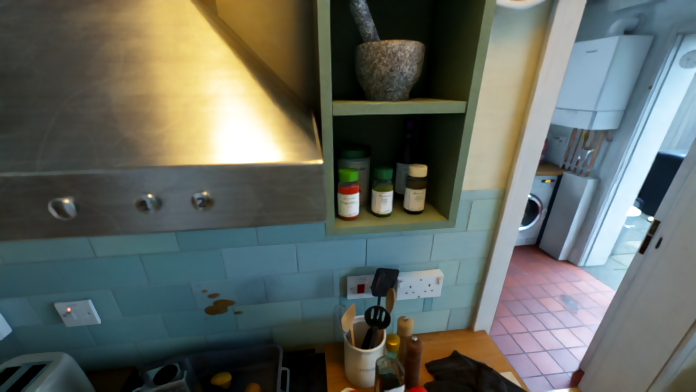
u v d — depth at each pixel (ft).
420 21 1.881
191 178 0.593
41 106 0.650
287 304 2.747
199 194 0.595
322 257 2.573
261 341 2.904
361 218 1.854
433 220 1.820
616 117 7.626
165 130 0.638
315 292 2.729
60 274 2.316
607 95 7.335
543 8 1.967
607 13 7.922
